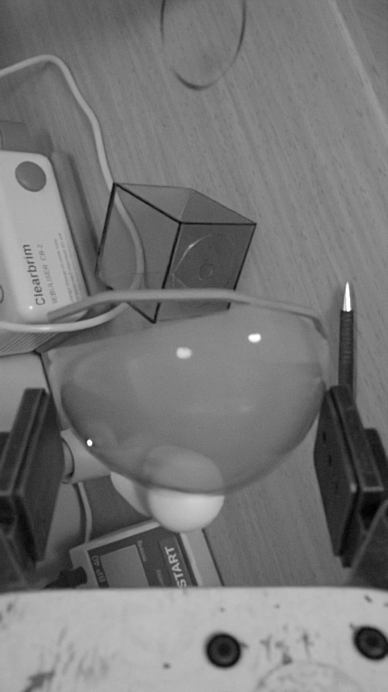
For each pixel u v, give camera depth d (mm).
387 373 373
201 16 446
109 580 531
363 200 369
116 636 103
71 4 563
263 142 419
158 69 487
